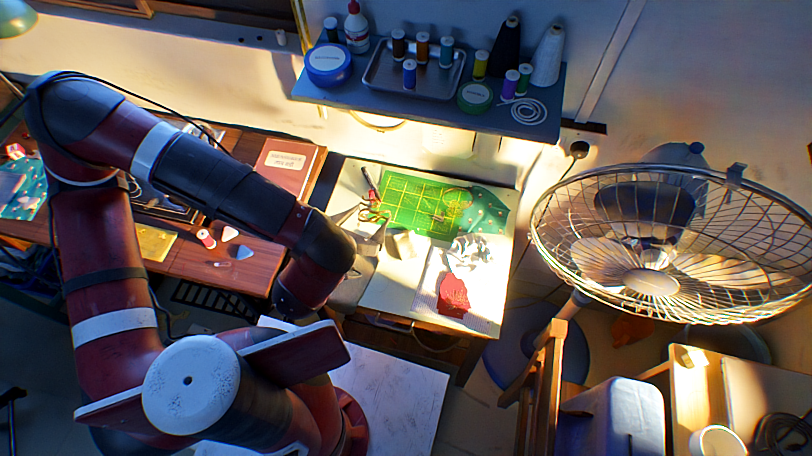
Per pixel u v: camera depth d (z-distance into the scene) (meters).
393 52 0.880
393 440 0.910
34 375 1.740
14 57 1.339
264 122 1.299
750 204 1.091
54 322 1.843
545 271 1.642
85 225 0.689
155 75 1.242
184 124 1.338
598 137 0.981
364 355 0.996
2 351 1.791
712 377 0.954
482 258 1.132
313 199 1.619
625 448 0.802
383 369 0.980
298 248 0.669
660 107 0.919
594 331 1.757
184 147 0.621
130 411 0.444
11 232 1.171
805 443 0.867
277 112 1.245
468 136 1.131
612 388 0.854
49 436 1.632
